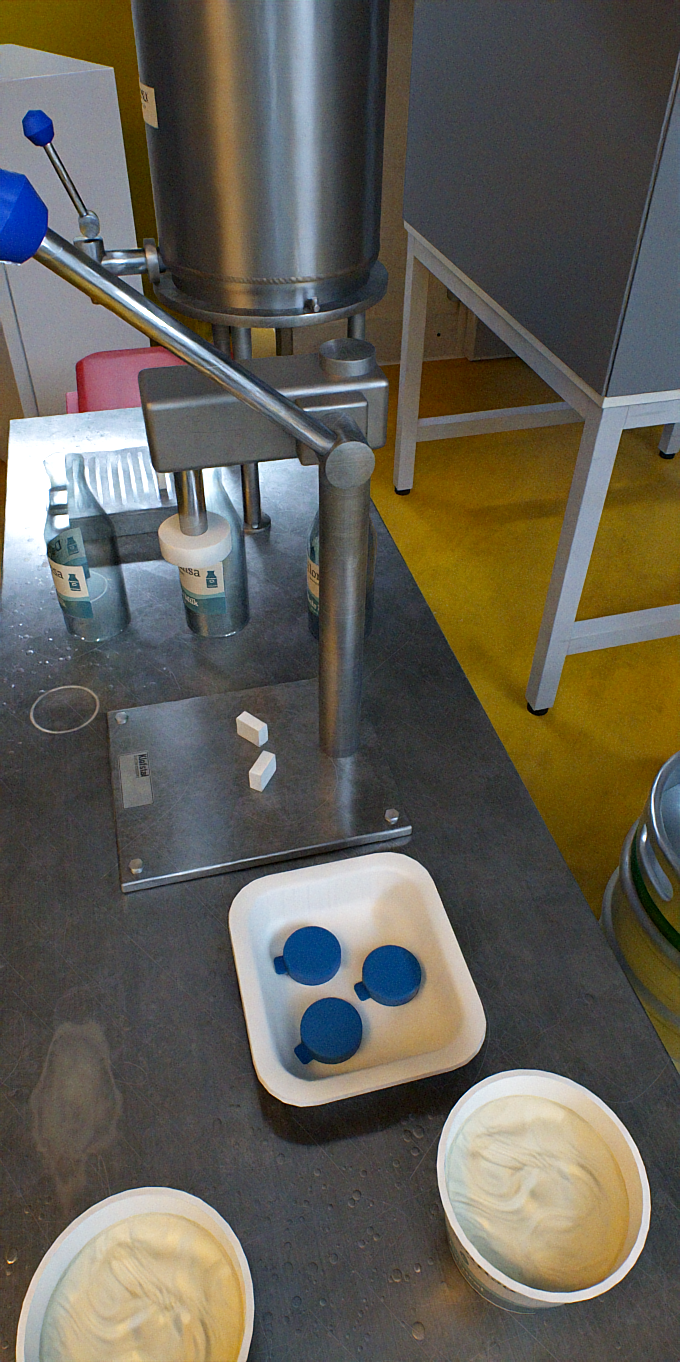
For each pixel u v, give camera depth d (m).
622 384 1.452
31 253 0.406
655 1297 0.504
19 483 1.177
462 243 1.896
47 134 0.852
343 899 0.686
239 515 1.114
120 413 1.333
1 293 2.261
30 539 1.078
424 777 0.798
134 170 2.870
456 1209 0.474
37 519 1.111
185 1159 0.557
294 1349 0.485
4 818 0.758
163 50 0.786
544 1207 0.475
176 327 0.450
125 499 1.083
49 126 0.850
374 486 2.749
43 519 1.111
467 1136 0.502
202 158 0.826
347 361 0.550
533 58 1.493
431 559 2.456
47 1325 0.433
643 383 1.461
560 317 1.549
